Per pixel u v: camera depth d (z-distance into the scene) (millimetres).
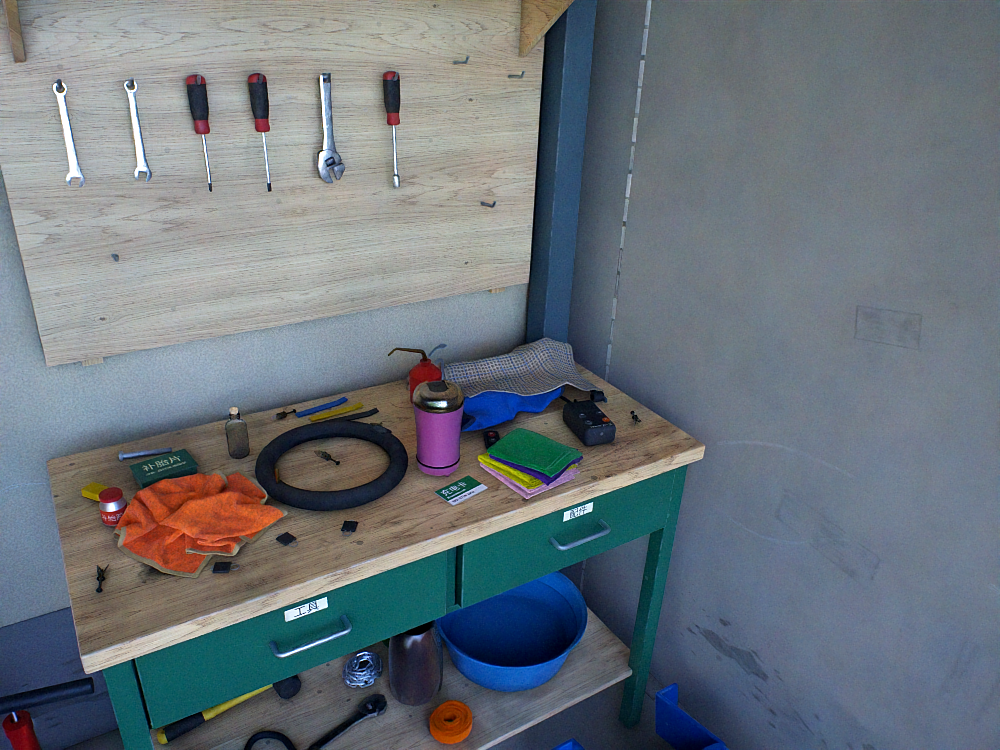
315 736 1688
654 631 1842
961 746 1362
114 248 1413
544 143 1829
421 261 1779
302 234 1599
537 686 1831
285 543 1252
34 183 1301
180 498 1318
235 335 1654
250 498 1337
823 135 1355
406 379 1809
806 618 1620
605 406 1734
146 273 1462
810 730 1674
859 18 1251
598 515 1523
